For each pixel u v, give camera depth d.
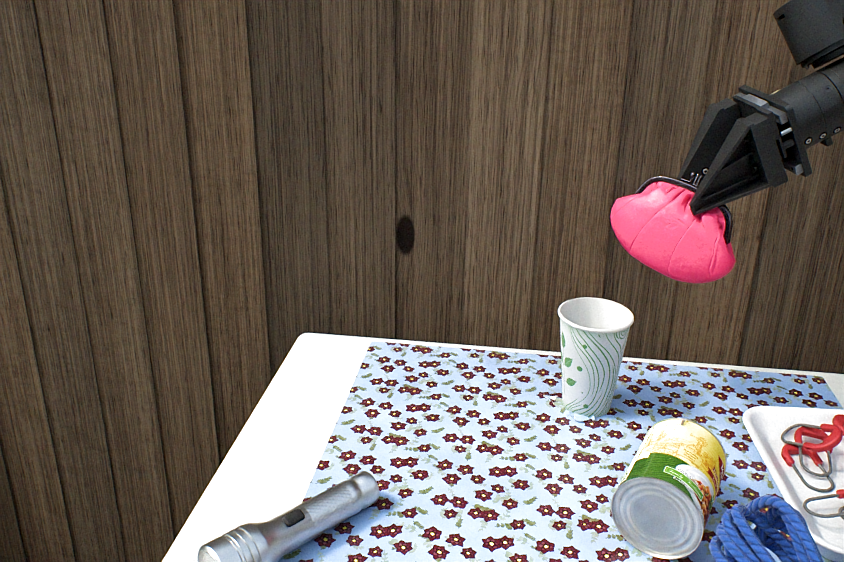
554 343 1.083
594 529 0.682
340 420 0.831
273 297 1.116
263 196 1.061
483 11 0.935
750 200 0.973
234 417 1.202
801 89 0.736
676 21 0.910
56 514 1.323
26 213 1.119
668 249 0.779
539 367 0.941
